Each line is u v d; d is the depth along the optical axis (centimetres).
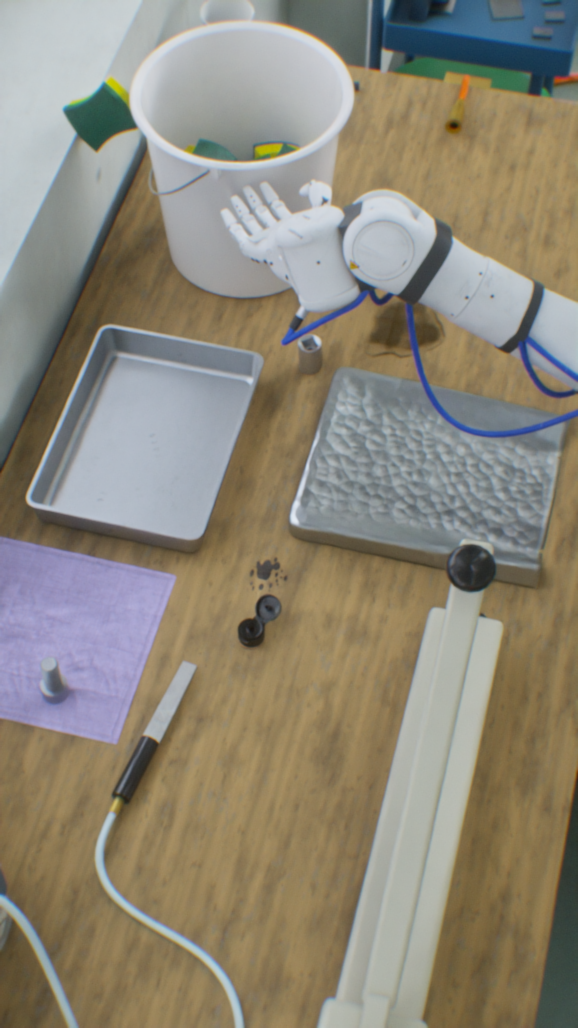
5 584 187.8
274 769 173.5
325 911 164.1
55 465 196.4
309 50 205.4
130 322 212.0
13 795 172.1
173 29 239.8
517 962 160.7
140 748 172.8
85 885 166.0
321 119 210.7
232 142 220.4
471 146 231.4
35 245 199.2
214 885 165.8
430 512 192.1
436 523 191.3
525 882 165.7
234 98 215.0
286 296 214.5
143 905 164.7
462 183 226.9
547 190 225.8
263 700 178.5
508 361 207.3
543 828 169.2
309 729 176.3
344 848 168.1
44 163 202.5
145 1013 158.1
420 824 149.6
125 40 217.9
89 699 178.7
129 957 161.5
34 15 220.0
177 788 172.3
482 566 151.1
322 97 208.1
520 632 183.3
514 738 175.4
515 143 231.6
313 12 314.8
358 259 167.9
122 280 216.5
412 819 149.8
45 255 203.7
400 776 165.6
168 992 159.3
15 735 176.3
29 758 174.6
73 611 185.5
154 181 227.8
